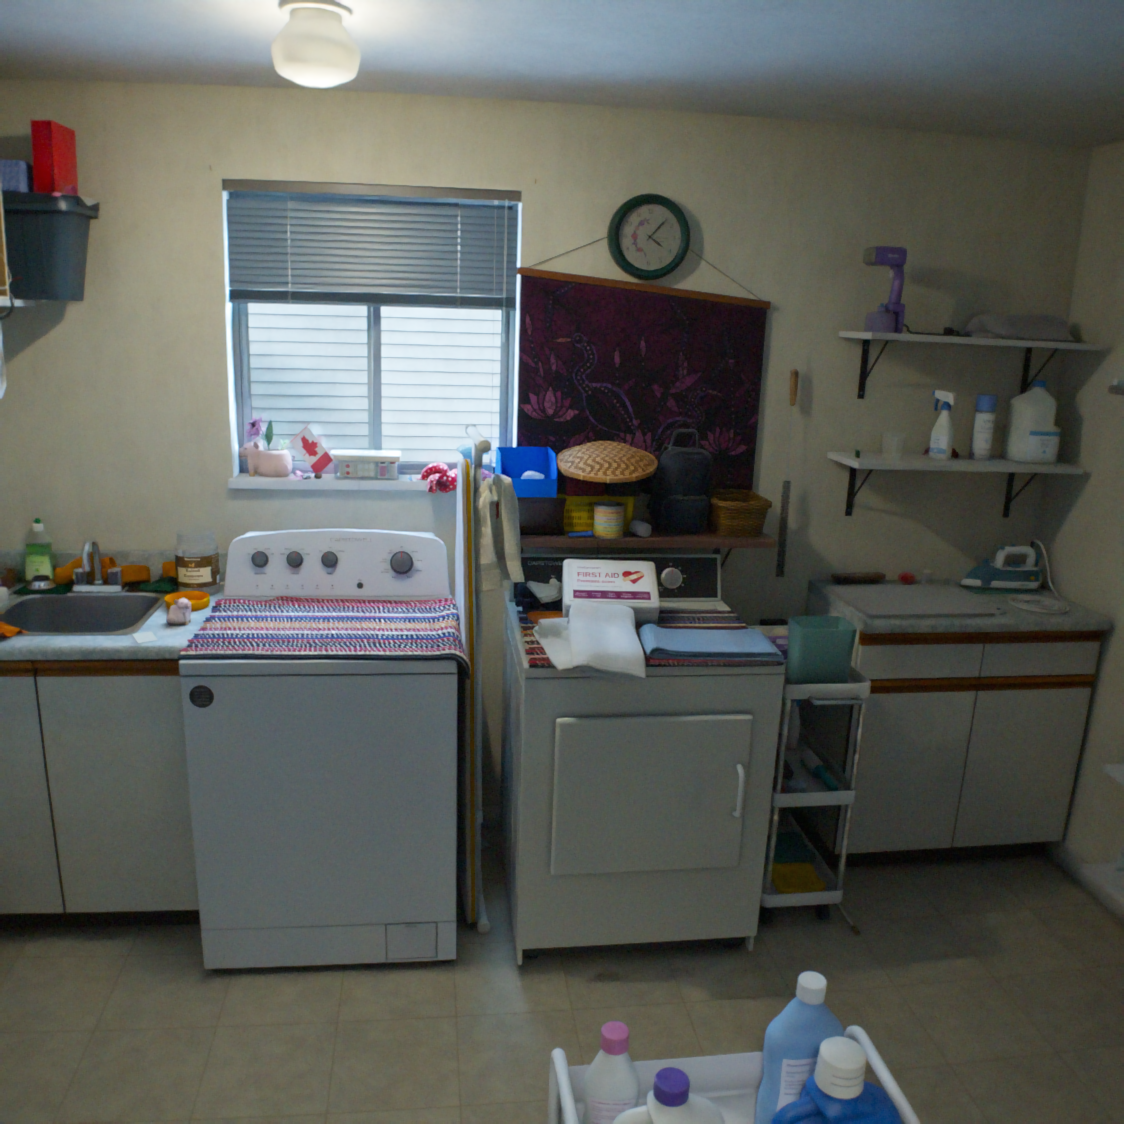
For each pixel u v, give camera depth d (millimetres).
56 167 2522
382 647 2485
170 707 2546
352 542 2900
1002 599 3195
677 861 2583
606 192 2943
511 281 2991
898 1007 2557
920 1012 2538
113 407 2914
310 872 2540
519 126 2862
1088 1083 2285
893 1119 1163
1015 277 3177
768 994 2600
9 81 2648
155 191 2775
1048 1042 2427
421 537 2929
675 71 2442
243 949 2573
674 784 2522
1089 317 3133
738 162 2970
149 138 2737
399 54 2364
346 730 2451
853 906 3016
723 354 3101
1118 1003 2574
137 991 2508
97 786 2575
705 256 3031
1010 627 2965
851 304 3130
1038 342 2982
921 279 3138
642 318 3038
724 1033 2449
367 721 2452
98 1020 2393
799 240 3055
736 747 2518
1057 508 3313
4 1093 2139
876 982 2657
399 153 2838
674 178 2958
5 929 2727
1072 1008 2555
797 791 2829
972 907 3020
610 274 3007
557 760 2462
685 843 2572
